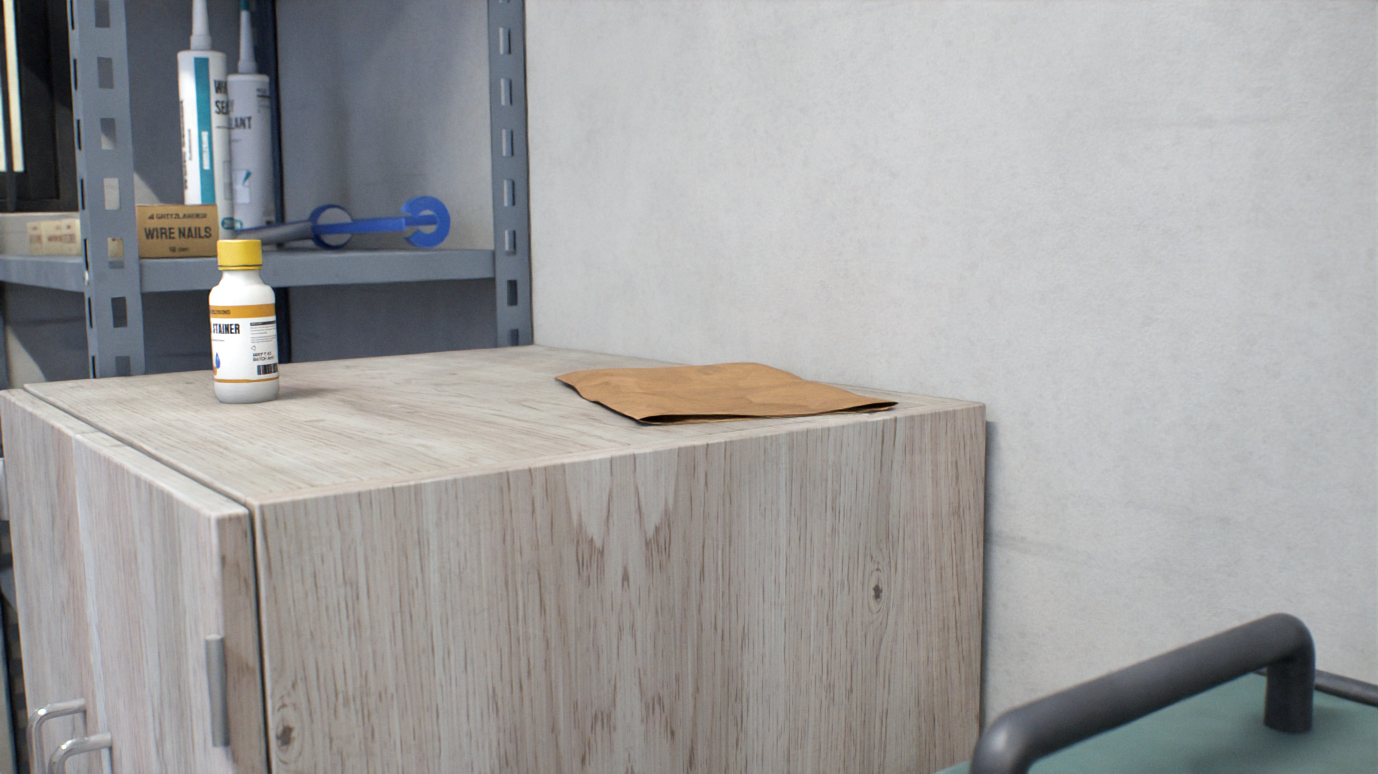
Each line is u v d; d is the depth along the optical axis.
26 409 0.916
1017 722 0.404
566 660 0.671
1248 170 0.697
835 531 0.777
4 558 1.742
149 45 1.800
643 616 0.698
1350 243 0.656
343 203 1.714
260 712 0.578
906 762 0.836
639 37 1.142
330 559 0.589
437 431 0.758
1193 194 0.725
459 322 1.471
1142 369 0.763
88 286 1.093
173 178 1.839
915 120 0.890
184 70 1.363
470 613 0.635
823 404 0.830
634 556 0.691
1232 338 0.714
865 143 0.930
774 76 1.003
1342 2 0.647
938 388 0.895
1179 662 0.454
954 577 0.846
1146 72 0.742
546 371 1.066
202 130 1.369
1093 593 0.805
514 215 1.308
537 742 0.665
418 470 0.636
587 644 0.678
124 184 1.083
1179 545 0.753
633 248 1.178
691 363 1.123
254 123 1.581
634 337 1.189
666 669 0.711
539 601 0.658
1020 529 0.848
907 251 0.907
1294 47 0.670
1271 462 0.702
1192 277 0.731
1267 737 0.504
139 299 1.100
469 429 0.764
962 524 0.845
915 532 0.819
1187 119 0.724
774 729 0.764
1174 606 0.759
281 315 1.931
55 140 1.819
